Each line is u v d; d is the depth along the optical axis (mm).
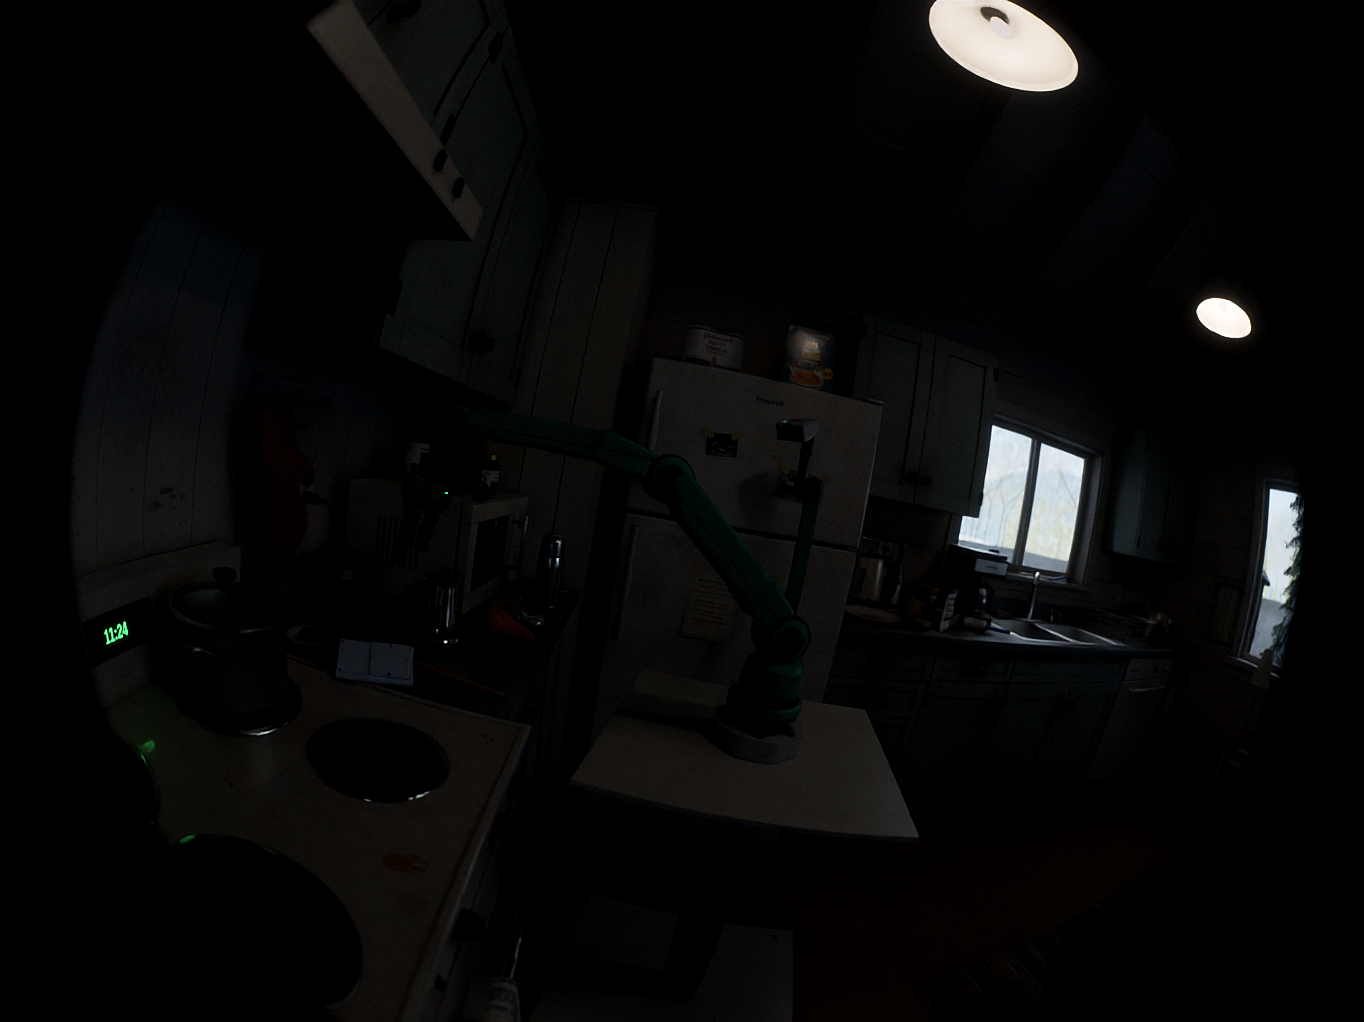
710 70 1712
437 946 297
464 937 377
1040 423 2457
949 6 512
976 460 2127
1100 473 2531
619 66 1719
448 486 783
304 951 198
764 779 819
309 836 366
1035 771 1994
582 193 2233
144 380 424
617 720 956
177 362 504
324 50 196
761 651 966
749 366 2354
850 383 2095
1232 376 1841
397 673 765
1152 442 2208
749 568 872
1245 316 786
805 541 1141
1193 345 2215
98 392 293
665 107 1924
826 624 1680
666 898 1428
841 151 2011
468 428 770
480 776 599
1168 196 1367
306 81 271
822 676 1694
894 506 2449
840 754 940
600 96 1878
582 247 1580
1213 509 2110
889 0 1168
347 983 195
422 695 762
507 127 923
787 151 2072
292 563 960
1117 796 1991
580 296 1594
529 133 1047
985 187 1958
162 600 481
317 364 960
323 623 905
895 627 1904
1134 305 2219
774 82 1728
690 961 951
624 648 1643
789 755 896
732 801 739
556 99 1891
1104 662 1984
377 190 563
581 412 1625
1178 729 2018
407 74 472
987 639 1890
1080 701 1990
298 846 342
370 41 249
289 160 430
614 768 782
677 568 1633
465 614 1207
